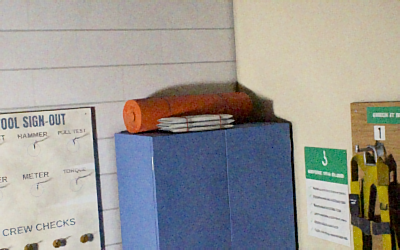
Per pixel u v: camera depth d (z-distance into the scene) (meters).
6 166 2.394
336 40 2.251
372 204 2.127
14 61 2.417
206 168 2.344
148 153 2.267
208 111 2.587
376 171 1.977
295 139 2.534
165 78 2.736
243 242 2.435
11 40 2.409
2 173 2.387
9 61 2.408
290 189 2.540
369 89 2.118
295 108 2.515
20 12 2.423
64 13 2.508
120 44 2.629
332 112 2.306
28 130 2.431
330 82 2.302
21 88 2.433
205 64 2.832
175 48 2.756
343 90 2.240
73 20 2.527
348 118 2.228
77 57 2.539
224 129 2.393
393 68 2.009
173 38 2.749
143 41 2.680
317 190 2.426
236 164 2.409
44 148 2.463
